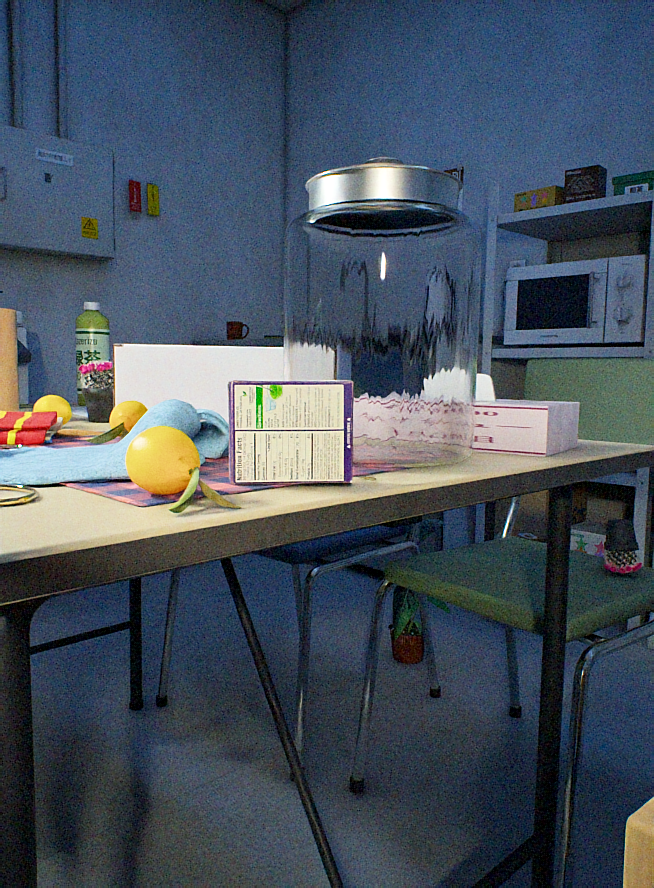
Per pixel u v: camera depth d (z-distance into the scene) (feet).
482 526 8.171
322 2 11.471
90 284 10.062
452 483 1.790
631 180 7.006
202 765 4.638
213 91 11.205
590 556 4.410
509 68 9.182
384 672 6.092
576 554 4.452
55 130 9.541
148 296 10.706
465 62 9.644
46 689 5.687
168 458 1.405
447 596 3.808
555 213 7.329
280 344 9.713
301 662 4.473
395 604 5.930
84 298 10.017
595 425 4.511
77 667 6.111
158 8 10.430
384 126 10.715
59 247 9.304
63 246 9.340
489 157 9.472
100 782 4.427
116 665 6.163
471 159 9.671
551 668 2.845
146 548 1.184
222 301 11.646
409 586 4.040
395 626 5.821
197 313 11.330
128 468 1.446
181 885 3.554
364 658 6.376
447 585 3.820
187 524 1.247
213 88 11.200
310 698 5.595
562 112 8.711
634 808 4.240
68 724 5.138
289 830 3.997
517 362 8.786
